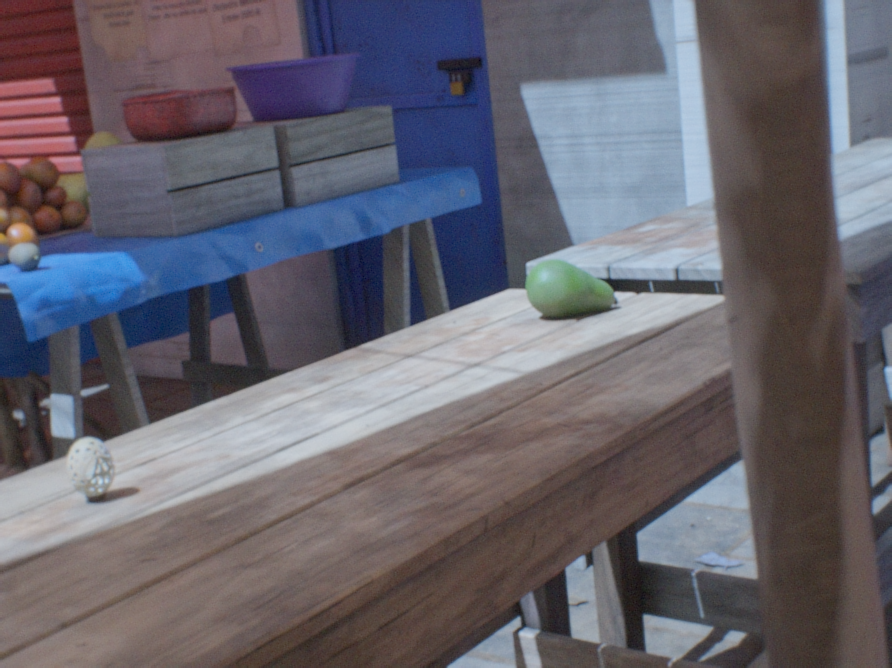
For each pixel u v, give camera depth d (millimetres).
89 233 3348
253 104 3526
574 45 3873
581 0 3828
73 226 3440
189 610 1069
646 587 2362
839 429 514
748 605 2253
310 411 1595
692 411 1555
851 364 515
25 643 1042
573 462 1329
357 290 4616
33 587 1149
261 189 3330
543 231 4075
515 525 1284
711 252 2137
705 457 1585
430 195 3740
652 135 3796
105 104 5056
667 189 3807
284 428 1537
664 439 1506
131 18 4870
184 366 4272
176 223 3110
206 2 4644
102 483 1368
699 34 481
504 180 4114
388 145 3725
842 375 509
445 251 4379
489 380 1648
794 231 487
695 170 3745
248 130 3287
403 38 4284
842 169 2910
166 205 3110
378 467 1366
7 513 1348
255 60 4580
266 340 4852
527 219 4098
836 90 3470
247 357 4473
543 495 1290
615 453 1392
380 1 4302
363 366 1784
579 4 3834
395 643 1151
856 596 533
